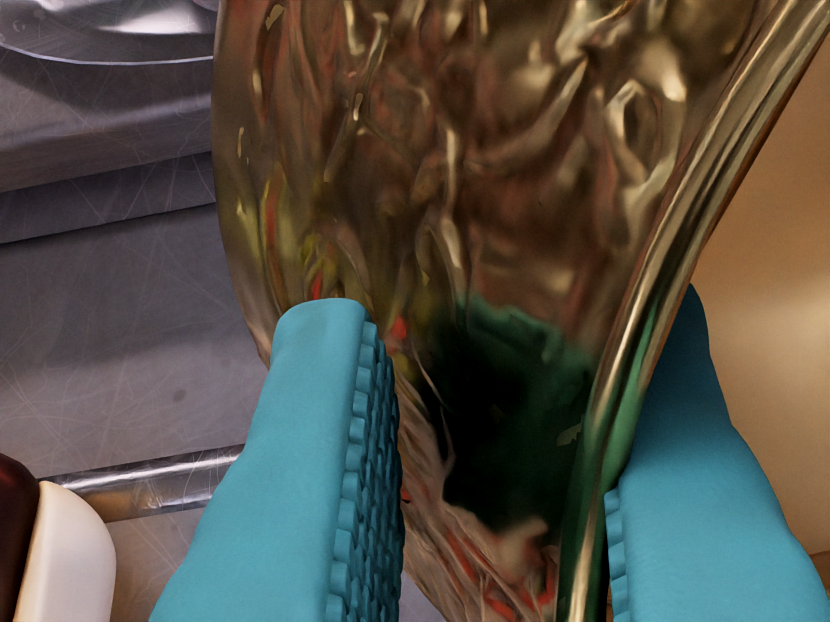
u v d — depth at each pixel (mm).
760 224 251
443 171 144
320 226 167
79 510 451
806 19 109
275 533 119
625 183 123
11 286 503
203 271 492
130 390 493
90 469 493
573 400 129
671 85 121
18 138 450
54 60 449
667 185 120
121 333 495
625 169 123
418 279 149
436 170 145
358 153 158
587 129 128
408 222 150
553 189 131
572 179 129
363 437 130
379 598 133
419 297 149
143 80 444
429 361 149
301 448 127
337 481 124
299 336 141
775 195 249
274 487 123
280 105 172
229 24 183
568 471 130
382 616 135
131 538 489
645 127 123
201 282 492
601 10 130
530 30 136
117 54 436
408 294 151
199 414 489
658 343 116
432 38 148
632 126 124
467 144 142
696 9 122
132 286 496
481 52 141
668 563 110
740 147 111
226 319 490
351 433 130
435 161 145
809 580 109
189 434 489
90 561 448
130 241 497
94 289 498
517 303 134
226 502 123
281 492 122
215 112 189
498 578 146
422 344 150
